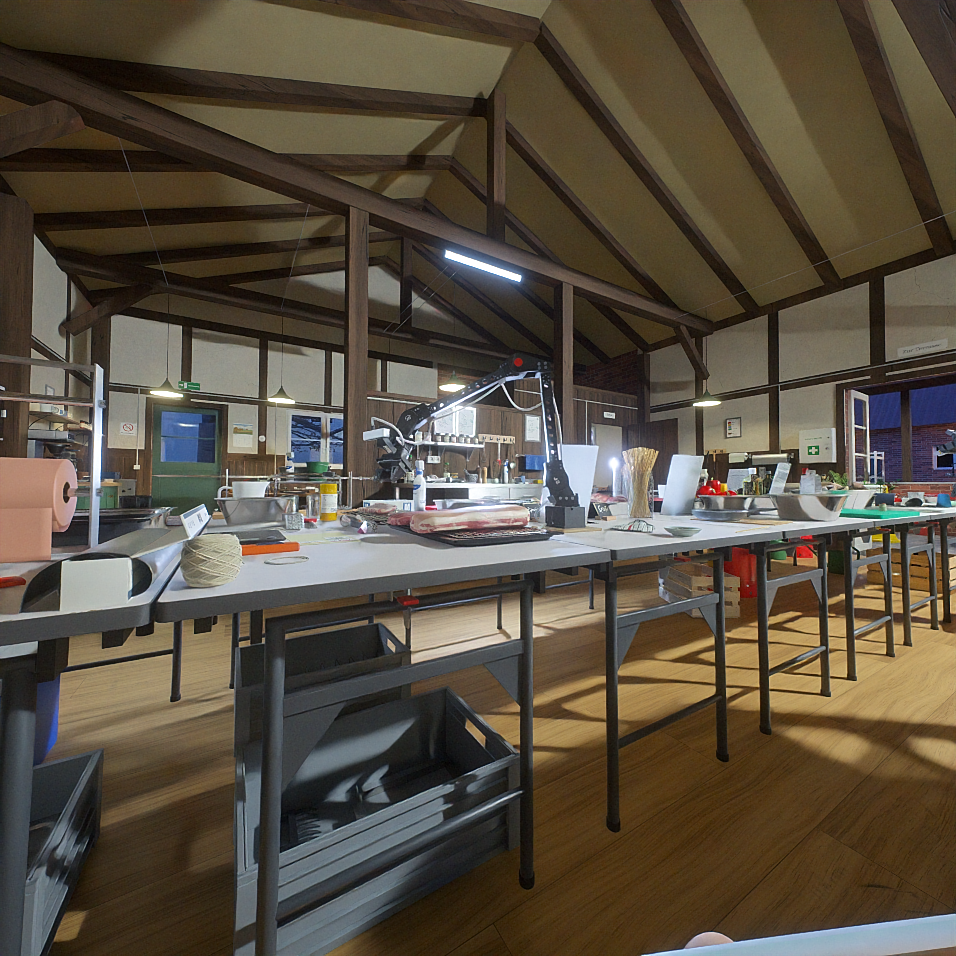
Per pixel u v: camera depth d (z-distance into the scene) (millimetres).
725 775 1244
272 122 4203
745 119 4277
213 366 7012
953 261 4687
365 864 723
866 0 3347
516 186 5891
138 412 6468
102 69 3128
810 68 3818
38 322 4483
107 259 5122
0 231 3698
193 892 888
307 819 1038
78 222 4475
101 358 6139
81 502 4059
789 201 4774
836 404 5518
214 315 7038
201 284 5615
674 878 921
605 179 5363
